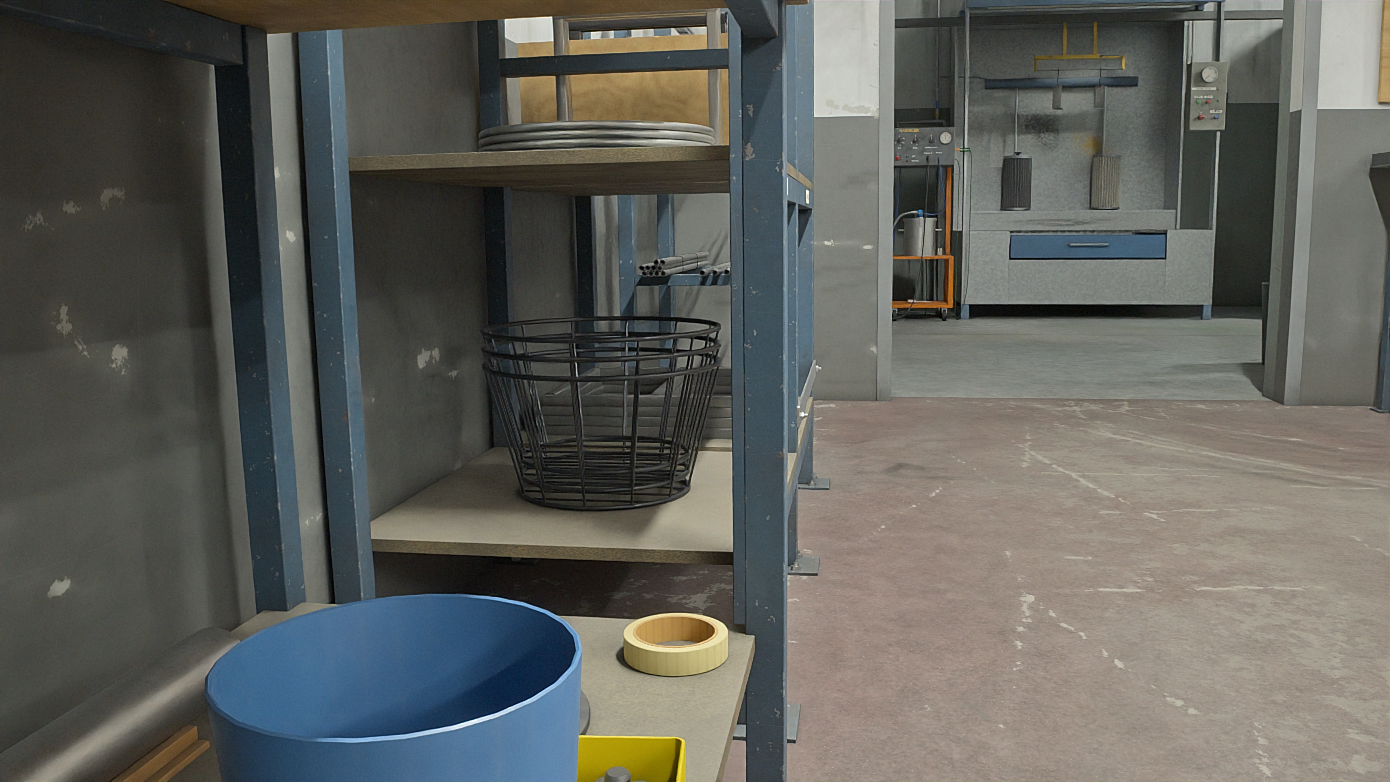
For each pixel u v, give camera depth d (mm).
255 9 983
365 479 1395
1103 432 3177
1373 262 3475
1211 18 6874
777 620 1061
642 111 2010
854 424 3370
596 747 752
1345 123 3422
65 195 914
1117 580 1857
